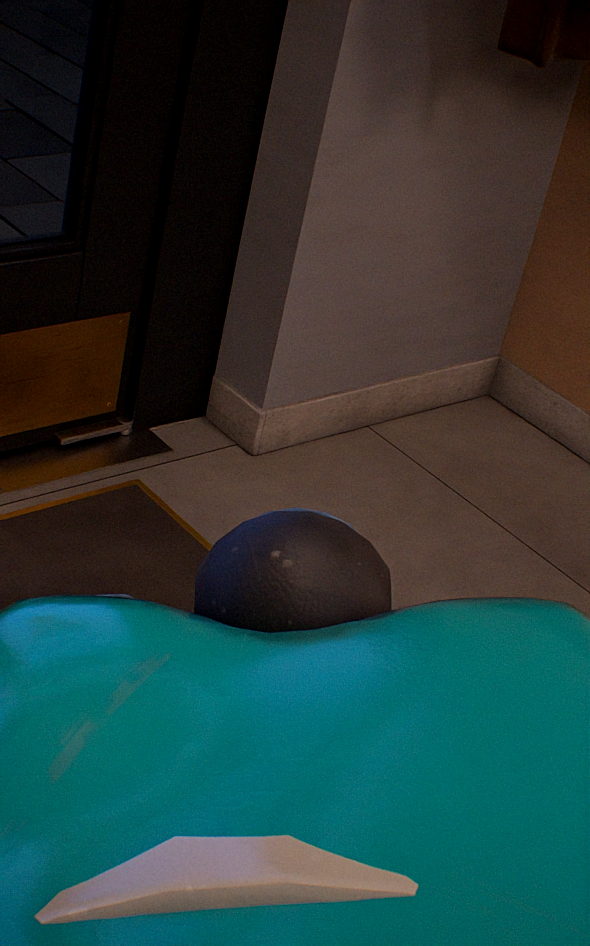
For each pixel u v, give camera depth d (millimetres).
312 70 1874
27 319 1905
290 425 2174
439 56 1954
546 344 2379
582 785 80
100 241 1916
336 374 2197
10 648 92
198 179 1951
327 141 1904
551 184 2290
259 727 86
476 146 2118
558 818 78
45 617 95
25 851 78
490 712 85
